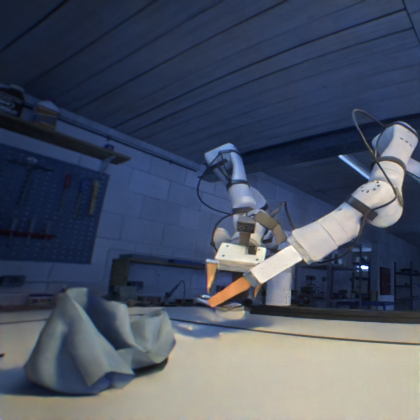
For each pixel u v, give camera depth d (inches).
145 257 76.33
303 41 48.65
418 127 74.49
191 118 72.42
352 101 67.51
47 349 9.19
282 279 45.31
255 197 42.37
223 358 15.58
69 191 66.32
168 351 13.29
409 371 14.14
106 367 8.69
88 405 8.41
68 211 65.94
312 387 11.45
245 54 51.31
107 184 74.05
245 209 35.34
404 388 11.47
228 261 26.31
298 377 12.81
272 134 82.89
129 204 80.08
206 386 10.74
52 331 9.42
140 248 82.35
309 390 11.06
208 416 8.08
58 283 63.94
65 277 65.18
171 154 91.92
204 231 103.91
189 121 73.84
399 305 283.50
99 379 9.22
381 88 62.44
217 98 64.62
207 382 11.23
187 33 45.90
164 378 11.28
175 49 49.20
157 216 87.92
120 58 50.99
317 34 47.10
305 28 45.74
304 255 21.50
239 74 56.81
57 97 62.16
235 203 35.56
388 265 265.14
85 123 69.83
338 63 54.51
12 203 58.01
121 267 72.00
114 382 9.68
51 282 62.87
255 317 40.52
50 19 44.31
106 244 73.87
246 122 75.93
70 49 49.36
